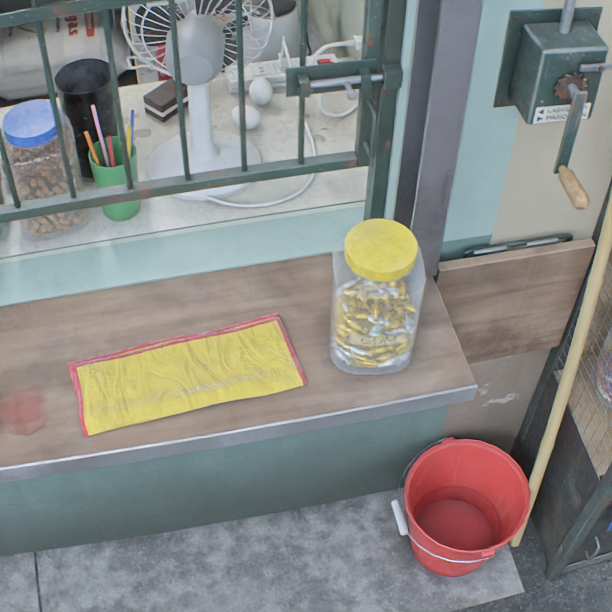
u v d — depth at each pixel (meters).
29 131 1.358
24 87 3.089
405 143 1.333
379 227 1.232
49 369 1.338
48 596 2.029
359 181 1.601
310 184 1.594
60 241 1.504
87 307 1.415
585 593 2.043
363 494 2.218
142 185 1.317
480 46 1.228
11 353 1.355
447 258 1.577
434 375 1.341
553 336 1.749
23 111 1.390
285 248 1.497
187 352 1.358
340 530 2.161
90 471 1.863
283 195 1.576
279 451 1.961
